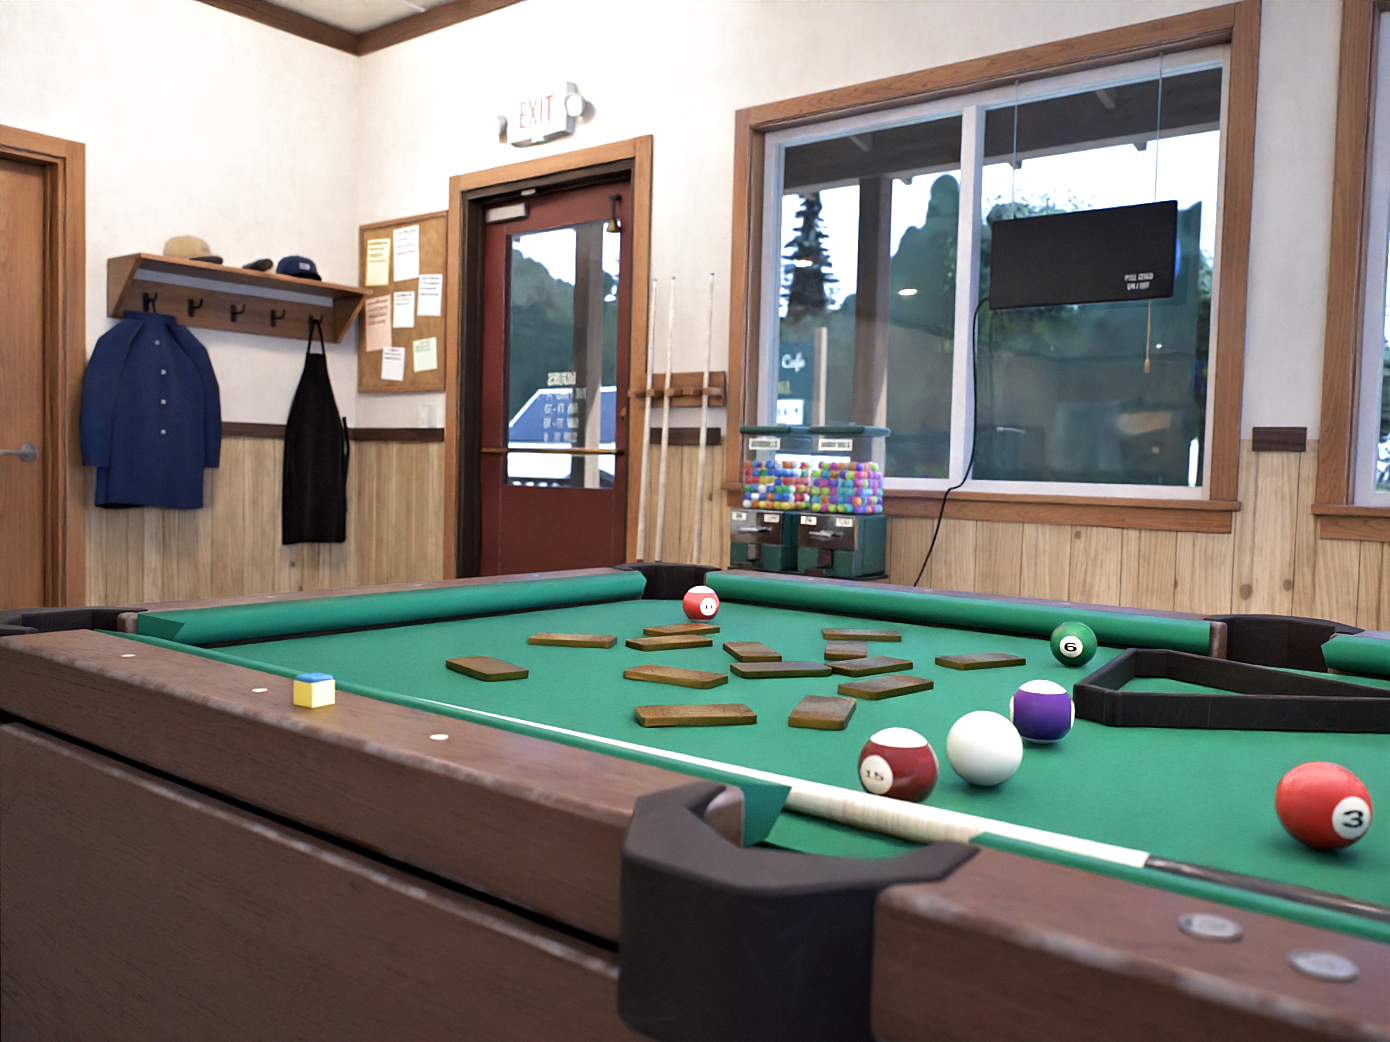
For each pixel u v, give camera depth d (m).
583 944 0.640
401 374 4.955
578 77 4.277
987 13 3.268
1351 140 2.697
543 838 0.670
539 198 4.546
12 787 1.099
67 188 4.175
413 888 0.720
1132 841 0.753
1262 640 1.591
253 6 4.698
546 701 1.145
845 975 0.530
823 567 3.283
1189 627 1.542
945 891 0.529
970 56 3.303
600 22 4.202
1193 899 0.527
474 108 4.644
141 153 4.393
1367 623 2.711
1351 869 0.709
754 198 3.812
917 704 1.178
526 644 1.499
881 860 0.560
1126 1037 0.461
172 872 0.907
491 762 0.734
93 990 1.000
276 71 4.814
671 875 0.542
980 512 3.302
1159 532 3.004
